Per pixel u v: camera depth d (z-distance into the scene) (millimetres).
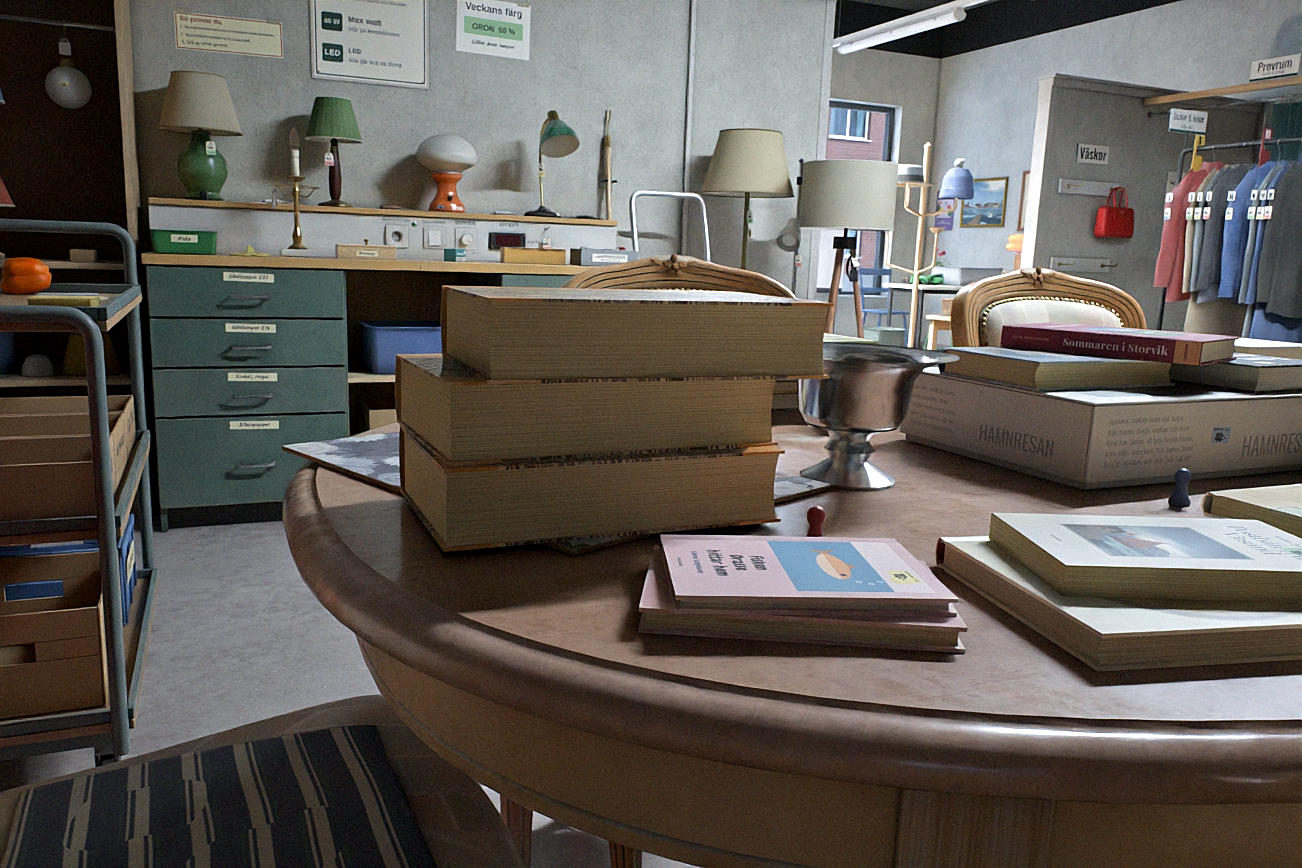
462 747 587
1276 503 686
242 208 3409
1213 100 6986
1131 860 478
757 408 727
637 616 539
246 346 3141
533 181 4092
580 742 526
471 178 3988
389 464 863
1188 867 481
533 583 586
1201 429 924
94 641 1628
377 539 661
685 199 4360
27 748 1599
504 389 636
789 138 4534
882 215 3849
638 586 587
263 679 2161
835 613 513
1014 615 559
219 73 3559
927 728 431
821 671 476
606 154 4158
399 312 3960
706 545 593
